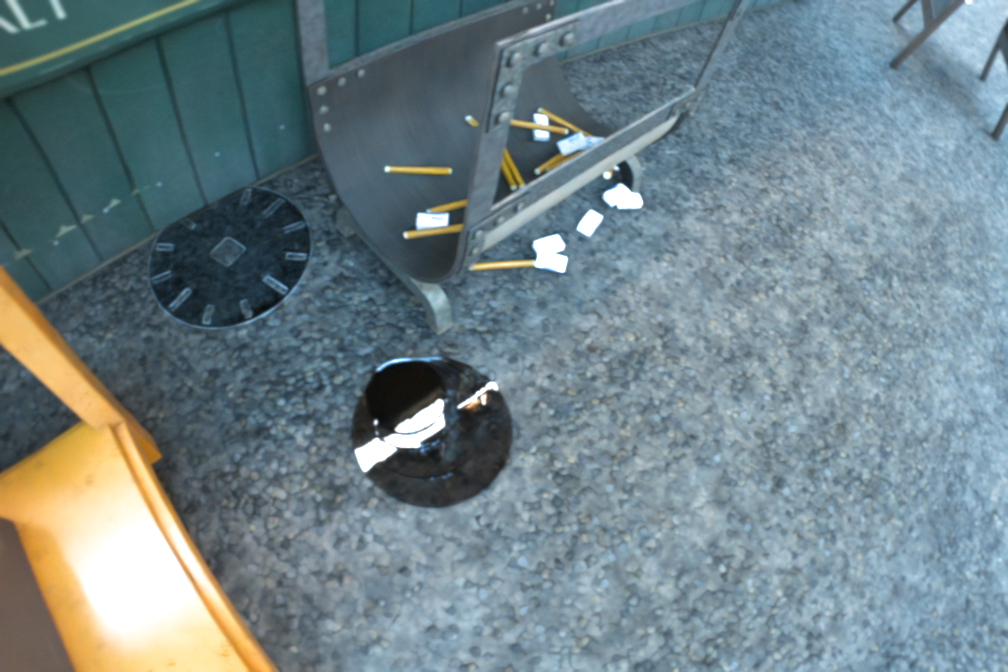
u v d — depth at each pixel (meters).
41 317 0.398
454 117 0.887
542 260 0.889
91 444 0.497
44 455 0.477
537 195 0.666
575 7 1.089
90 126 0.603
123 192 0.712
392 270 0.809
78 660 0.390
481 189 0.558
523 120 0.959
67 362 0.423
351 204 0.798
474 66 0.882
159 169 0.736
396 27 0.855
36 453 0.488
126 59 0.580
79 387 0.453
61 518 0.450
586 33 0.484
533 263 0.893
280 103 0.814
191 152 0.759
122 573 0.440
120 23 0.525
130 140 0.665
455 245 0.793
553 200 0.733
